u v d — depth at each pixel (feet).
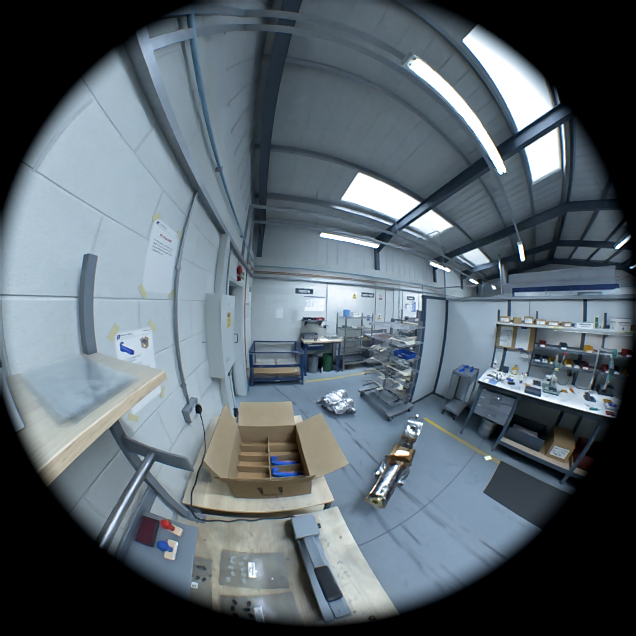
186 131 0.892
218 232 3.610
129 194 0.605
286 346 13.276
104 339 0.555
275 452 2.079
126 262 0.834
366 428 5.614
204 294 3.176
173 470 0.795
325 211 12.519
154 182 0.883
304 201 10.718
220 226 3.414
